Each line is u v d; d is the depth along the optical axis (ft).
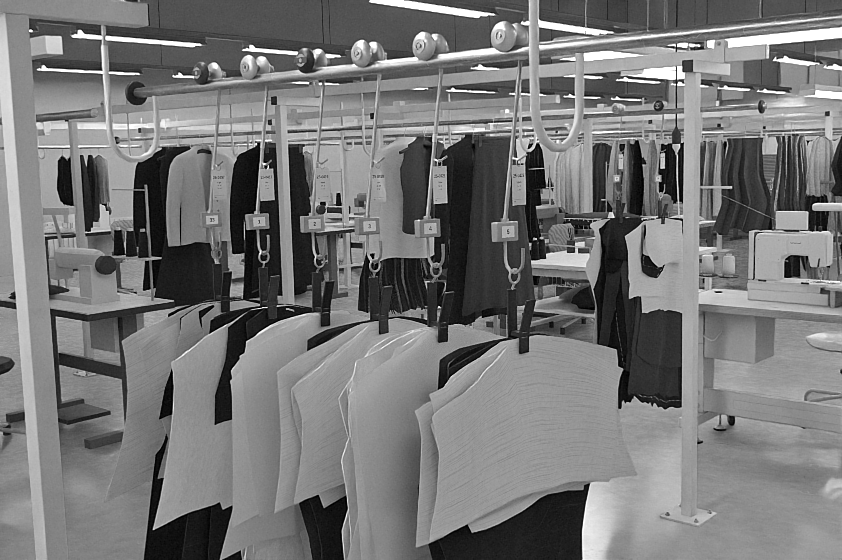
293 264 20.909
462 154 16.988
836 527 13.317
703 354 17.128
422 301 23.900
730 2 81.917
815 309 15.693
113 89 50.034
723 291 17.904
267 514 6.540
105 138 49.863
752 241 16.762
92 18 6.905
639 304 14.960
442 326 6.030
